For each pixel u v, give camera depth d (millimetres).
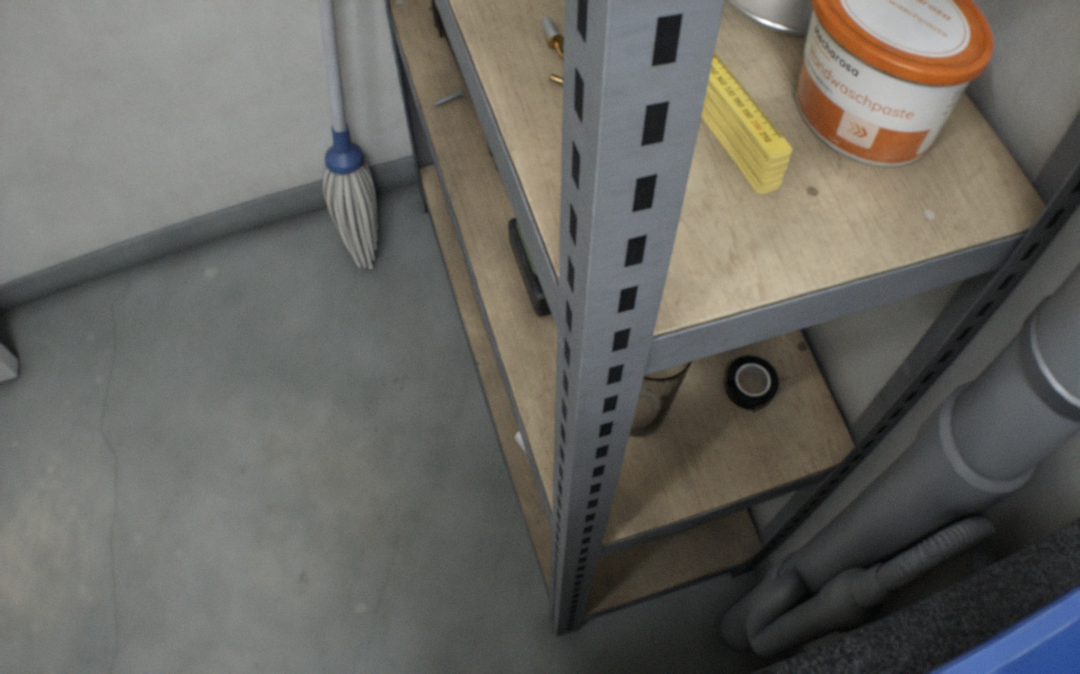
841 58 422
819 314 461
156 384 1462
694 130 279
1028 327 417
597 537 744
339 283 1561
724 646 1243
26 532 1317
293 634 1252
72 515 1336
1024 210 464
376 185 1640
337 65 1212
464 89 1084
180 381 1465
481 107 523
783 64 518
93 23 1075
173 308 1540
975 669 180
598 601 1184
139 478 1373
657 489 824
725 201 462
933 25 413
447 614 1272
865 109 438
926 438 547
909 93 412
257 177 1512
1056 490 531
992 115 503
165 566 1299
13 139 1193
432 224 1528
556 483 664
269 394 1452
